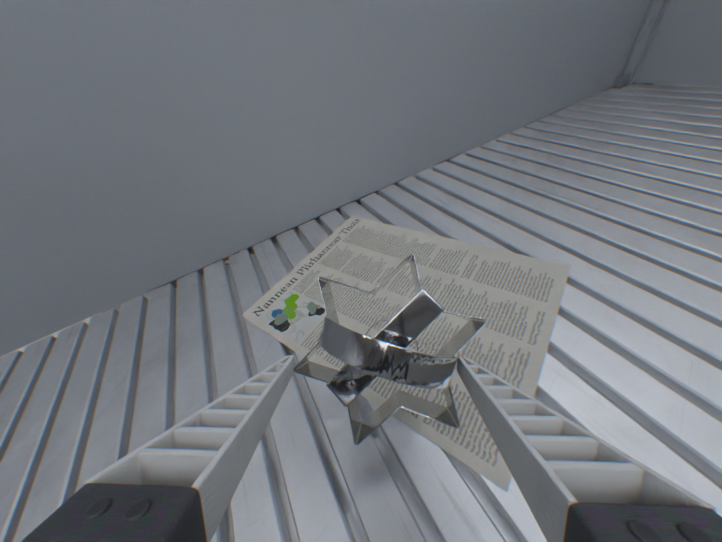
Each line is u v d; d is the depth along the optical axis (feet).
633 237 0.913
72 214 0.955
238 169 1.118
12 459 0.770
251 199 1.210
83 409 0.844
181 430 0.277
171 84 0.886
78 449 0.763
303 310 0.961
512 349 0.718
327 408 0.702
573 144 1.445
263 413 0.332
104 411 0.824
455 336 0.496
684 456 0.535
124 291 1.180
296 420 0.696
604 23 1.574
